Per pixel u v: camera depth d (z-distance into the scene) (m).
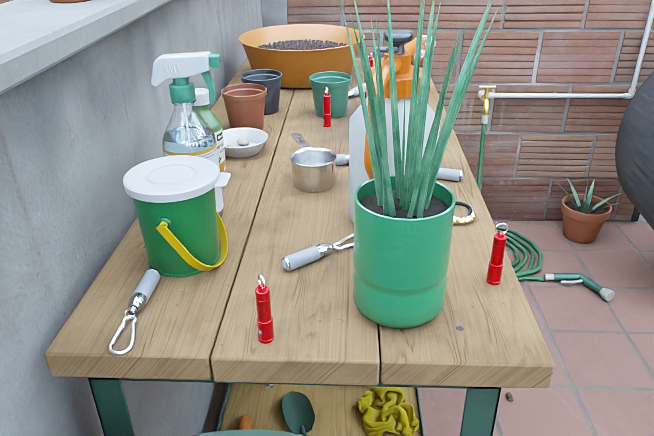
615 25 2.235
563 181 2.564
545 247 2.459
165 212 0.707
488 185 2.593
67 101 0.731
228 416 1.440
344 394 1.500
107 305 0.708
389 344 0.640
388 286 0.624
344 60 1.495
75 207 0.757
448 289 0.729
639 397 1.716
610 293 2.106
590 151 2.495
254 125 1.220
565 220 2.479
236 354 0.628
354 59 0.576
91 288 0.739
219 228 0.835
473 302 0.705
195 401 1.359
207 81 0.794
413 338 0.649
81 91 0.768
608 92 2.366
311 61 1.445
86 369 0.642
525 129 2.455
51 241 0.698
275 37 1.693
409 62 0.768
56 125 0.704
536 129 2.453
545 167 2.535
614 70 2.324
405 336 0.652
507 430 1.616
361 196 0.657
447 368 0.617
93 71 0.803
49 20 0.730
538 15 2.230
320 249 0.784
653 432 1.604
